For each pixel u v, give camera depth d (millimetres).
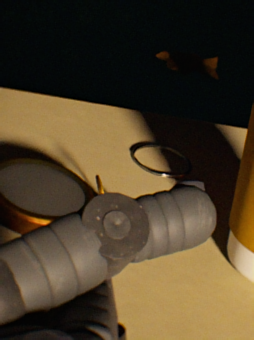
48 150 395
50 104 441
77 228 180
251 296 330
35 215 321
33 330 163
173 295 317
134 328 293
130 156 412
